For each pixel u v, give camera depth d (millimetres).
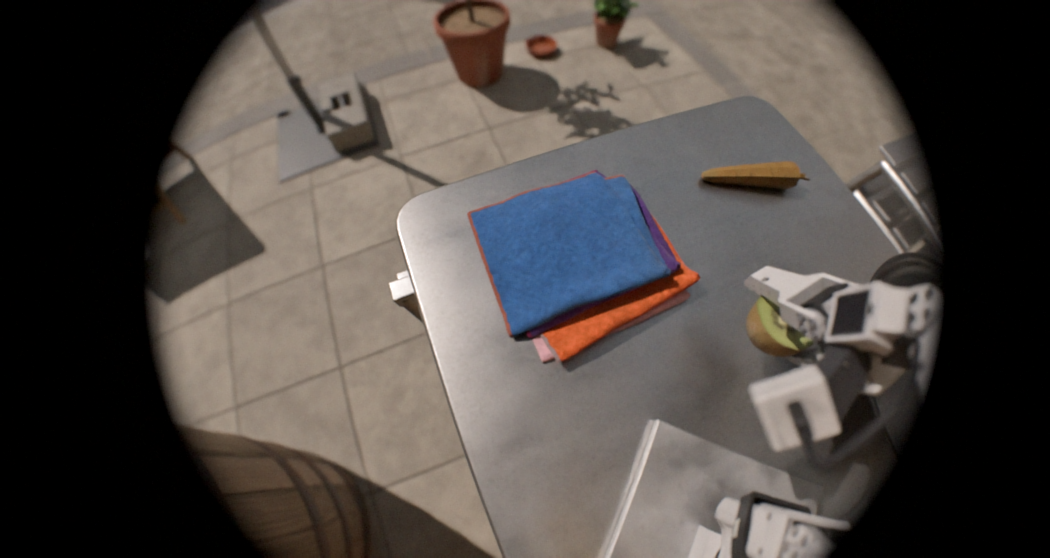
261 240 1274
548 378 315
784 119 464
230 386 1038
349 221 1309
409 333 1128
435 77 1670
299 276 1211
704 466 273
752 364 320
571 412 302
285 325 1132
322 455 965
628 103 1593
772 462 283
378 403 1035
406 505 918
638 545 249
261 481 555
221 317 1138
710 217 389
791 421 164
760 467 272
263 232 1289
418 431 1004
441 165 1425
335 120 1383
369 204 1342
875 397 243
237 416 1001
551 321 321
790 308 218
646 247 333
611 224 352
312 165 1421
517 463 285
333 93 1460
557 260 335
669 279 337
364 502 914
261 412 1009
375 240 1274
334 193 1366
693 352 325
